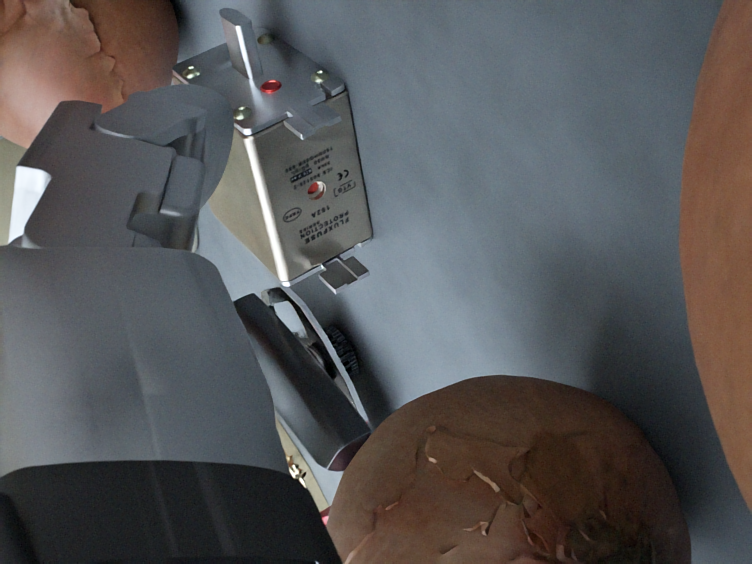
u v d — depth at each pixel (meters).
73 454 0.097
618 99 0.171
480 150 0.219
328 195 0.273
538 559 0.174
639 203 0.180
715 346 0.060
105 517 0.089
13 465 0.095
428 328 0.289
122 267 0.123
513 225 0.222
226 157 0.211
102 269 0.122
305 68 0.267
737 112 0.056
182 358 0.112
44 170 0.150
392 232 0.279
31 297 0.114
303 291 0.371
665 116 0.163
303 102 0.255
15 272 0.117
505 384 0.201
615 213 0.188
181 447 0.102
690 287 0.066
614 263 0.196
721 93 0.059
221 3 0.306
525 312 0.236
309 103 0.255
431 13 0.209
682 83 0.156
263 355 0.343
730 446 0.061
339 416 0.326
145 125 0.176
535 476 0.180
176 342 0.114
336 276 0.281
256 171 0.257
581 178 0.192
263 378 0.123
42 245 0.128
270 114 0.253
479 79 0.205
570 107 0.184
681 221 0.067
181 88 0.206
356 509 0.192
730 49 0.058
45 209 0.138
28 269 0.118
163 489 0.094
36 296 0.114
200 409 0.107
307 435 0.328
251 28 0.259
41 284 0.116
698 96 0.064
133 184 0.153
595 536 0.178
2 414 0.099
